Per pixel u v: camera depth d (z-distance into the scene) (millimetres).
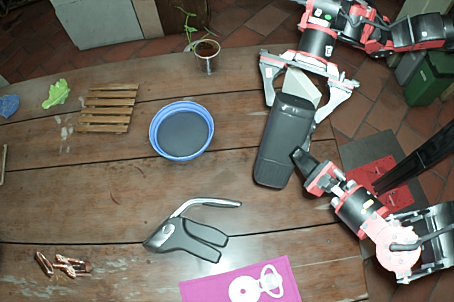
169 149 772
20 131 826
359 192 352
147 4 1730
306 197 705
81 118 813
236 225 684
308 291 611
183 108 814
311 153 754
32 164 773
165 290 624
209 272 640
